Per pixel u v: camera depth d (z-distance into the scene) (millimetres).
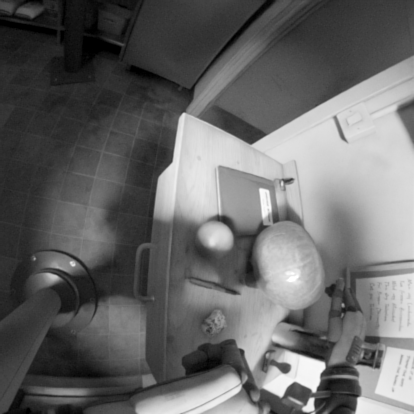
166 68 1286
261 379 314
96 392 651
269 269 250
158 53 1138
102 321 859
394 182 265
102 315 871
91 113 1106
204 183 353
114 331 877
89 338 780
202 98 1416
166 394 56
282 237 262
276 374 344
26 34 782
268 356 327
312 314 373
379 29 473
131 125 1275
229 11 790
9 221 686
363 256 305
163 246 312
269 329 363
